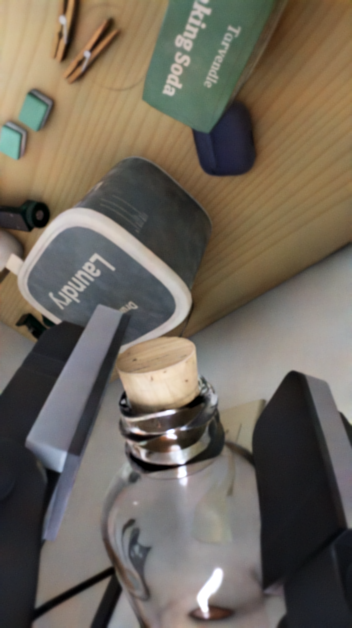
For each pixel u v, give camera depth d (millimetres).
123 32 291
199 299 513
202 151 327
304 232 379
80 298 401
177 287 330
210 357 493
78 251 343
